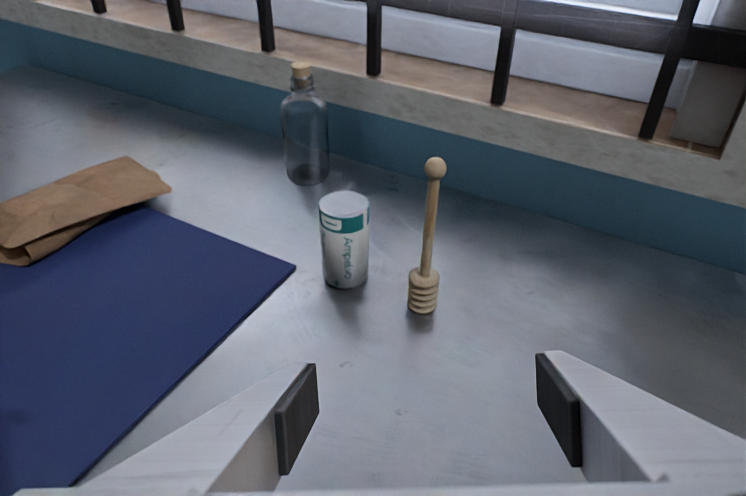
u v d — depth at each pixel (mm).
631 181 420
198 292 379
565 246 434
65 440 289
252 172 510
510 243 436
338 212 355
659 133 412
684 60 434
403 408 313
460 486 278
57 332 348
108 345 340
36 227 392
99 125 576
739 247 408
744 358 349
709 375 337
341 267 375
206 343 344
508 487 50
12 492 267
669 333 364
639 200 425
